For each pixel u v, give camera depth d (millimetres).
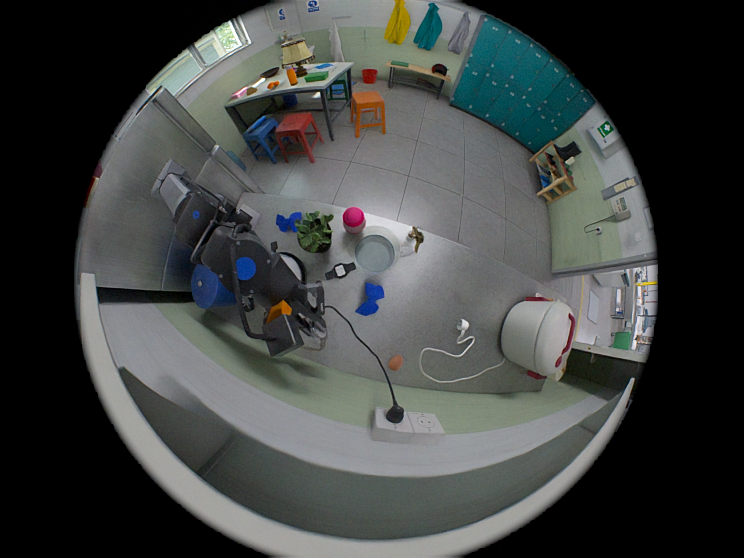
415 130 1551
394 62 1185
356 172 1494
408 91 1641
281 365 444
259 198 590
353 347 548
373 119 1564
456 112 1608
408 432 252
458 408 414
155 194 135
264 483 91
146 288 262
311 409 304
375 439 253
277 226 579
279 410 262
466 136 1559
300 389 365
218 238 118
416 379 538
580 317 1367
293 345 179
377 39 832
